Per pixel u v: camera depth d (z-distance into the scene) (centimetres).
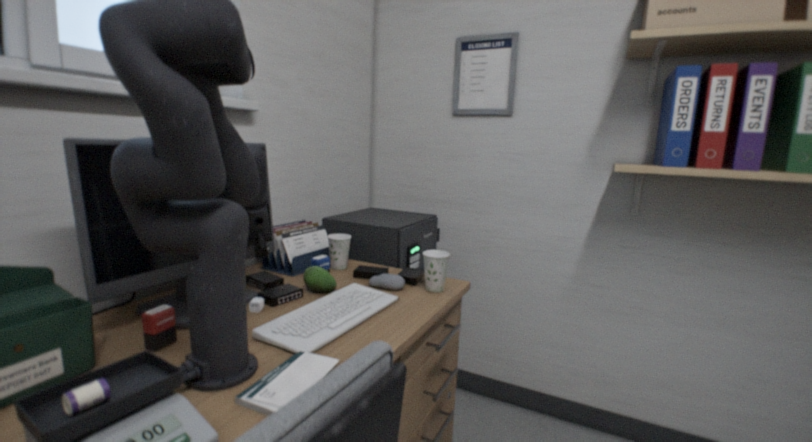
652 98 143.3
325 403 41.8
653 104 144.0
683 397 153.3
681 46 125.9
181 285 98.5
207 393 65.8
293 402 39.7
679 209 145.1
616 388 164.1
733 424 146.8
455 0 170.8
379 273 125.2
